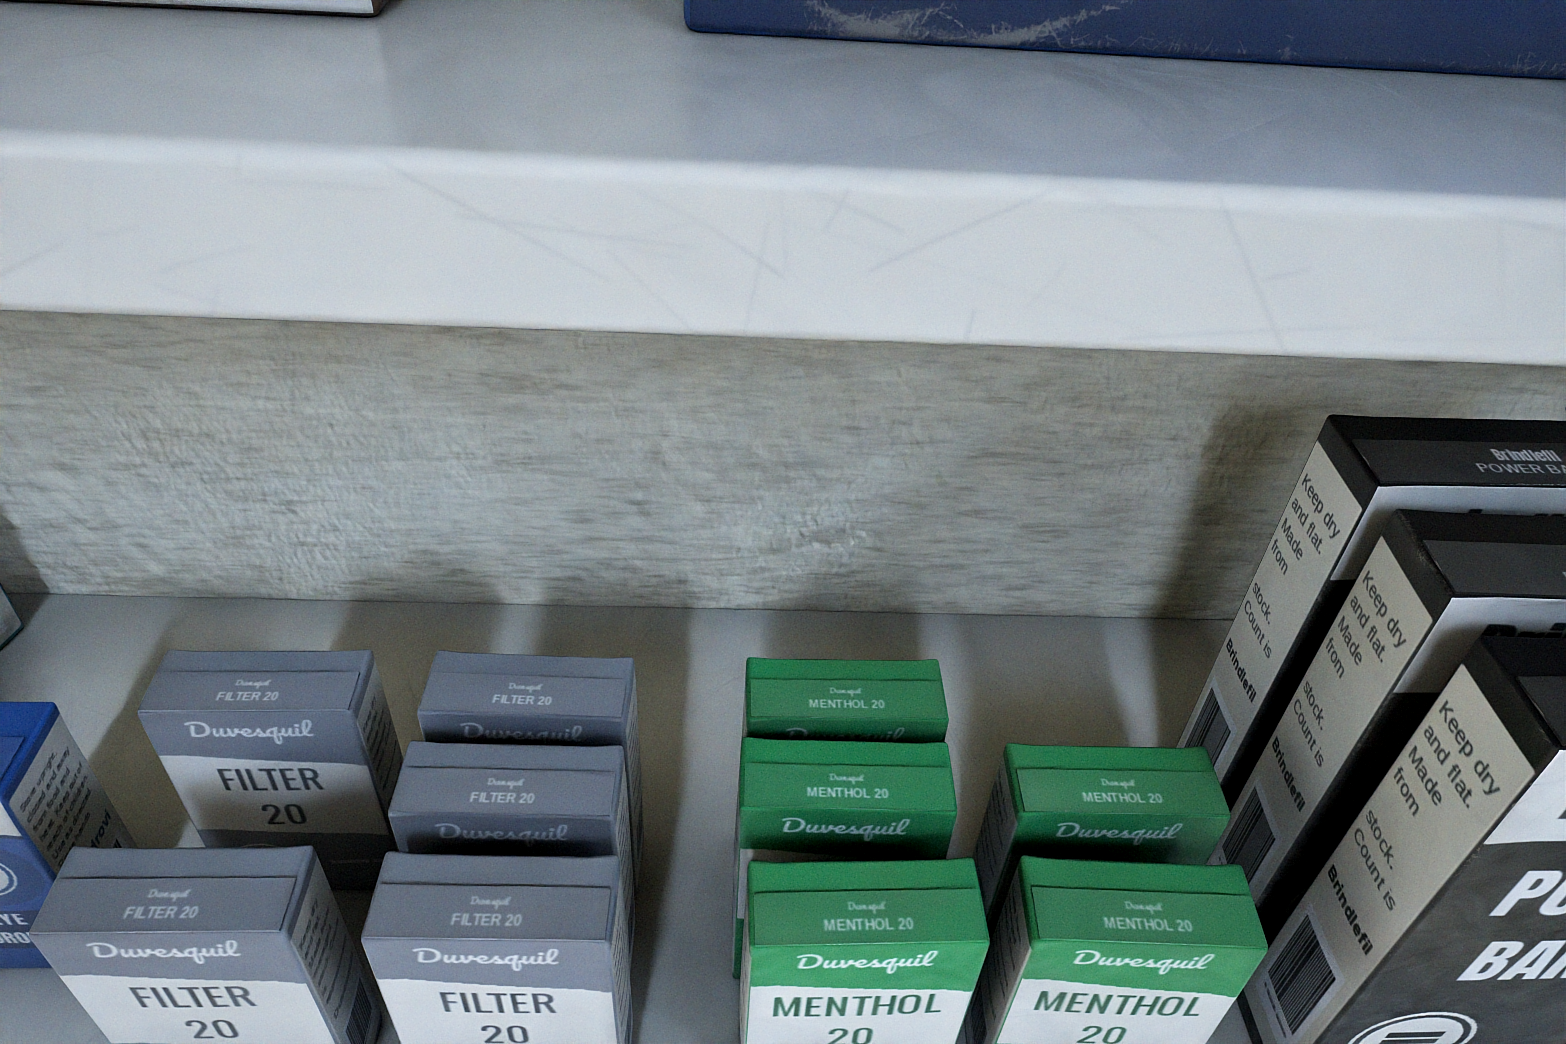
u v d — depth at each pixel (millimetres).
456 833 273
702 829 370
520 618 436
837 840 284
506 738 298
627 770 307
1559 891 246
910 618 448
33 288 104
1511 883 243
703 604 446
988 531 424
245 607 432
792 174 99
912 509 416
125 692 398
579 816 270
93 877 250
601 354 368
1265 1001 317
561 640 429
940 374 377
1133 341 111
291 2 119
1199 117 114
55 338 359
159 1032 271
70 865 252
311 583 433
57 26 114
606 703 295
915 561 434
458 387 375
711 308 107
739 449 395
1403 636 256
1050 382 380
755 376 375
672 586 439
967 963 257
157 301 105
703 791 381
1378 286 107
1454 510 275
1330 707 285
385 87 107
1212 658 441
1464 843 235
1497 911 250
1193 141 109
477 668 302
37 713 286
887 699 301
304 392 375
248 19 119
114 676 403
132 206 99
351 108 103
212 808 313
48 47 110
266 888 250
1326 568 289
